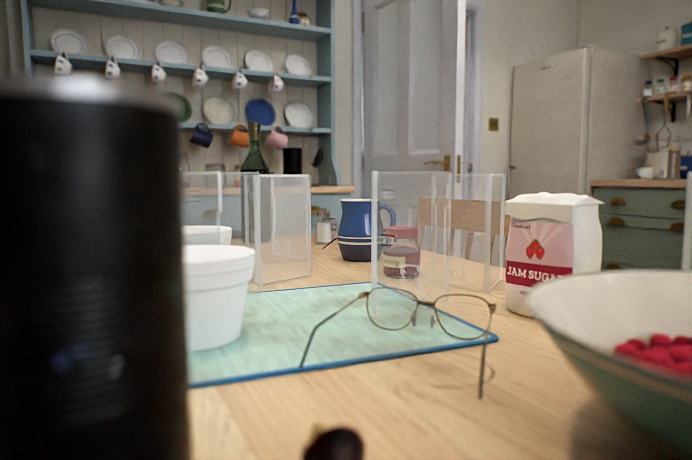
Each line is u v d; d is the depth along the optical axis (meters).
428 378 0.414
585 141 3.107
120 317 0.194
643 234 2.876
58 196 0.179
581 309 0.383
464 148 3.569
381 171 2.949
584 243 0.547
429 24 2.514
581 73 3.071
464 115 3.552
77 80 0.180
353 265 0.939
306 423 0.340
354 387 0.397
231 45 2.701
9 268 0.177
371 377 0.417
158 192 0.207
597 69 3.098
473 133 3.502
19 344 0.179
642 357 0.324
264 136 2.826
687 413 0.210
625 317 0.397
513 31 3.587
